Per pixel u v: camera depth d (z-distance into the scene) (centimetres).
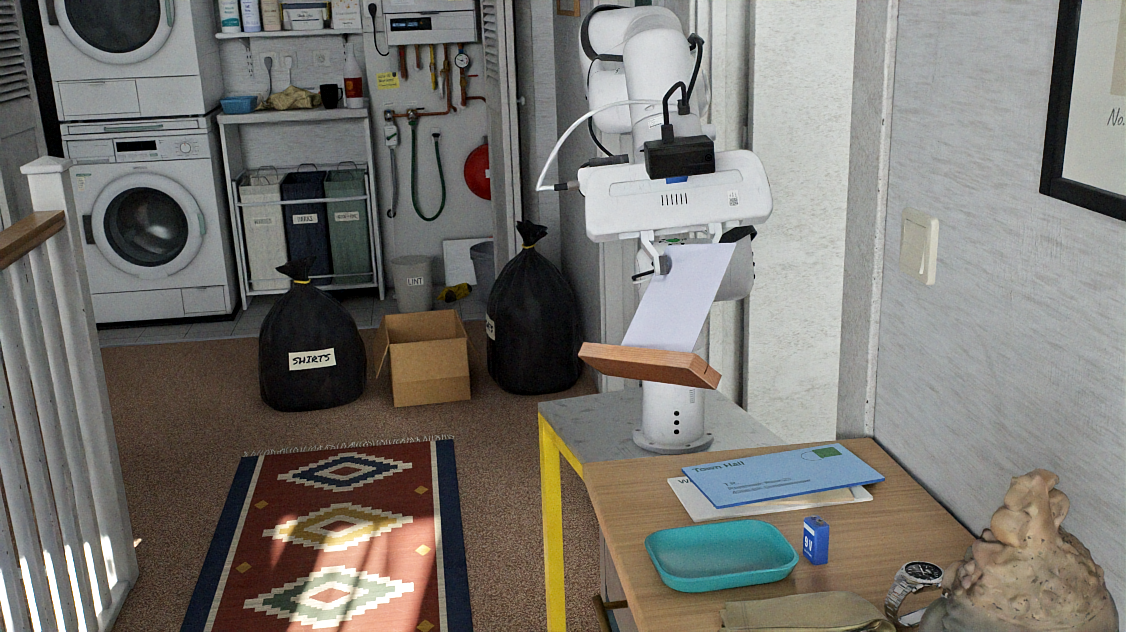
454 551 277.1
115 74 447.9
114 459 258.0
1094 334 96.0
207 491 316.9
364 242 500.6
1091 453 97.8
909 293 132.3
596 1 332.2
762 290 234.0
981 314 115.4
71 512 231.7
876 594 107.0
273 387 371.3
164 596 261.8
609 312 361.8
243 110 475.7
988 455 116.2
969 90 114.5
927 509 123.7
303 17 492.3
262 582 265.6
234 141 500.7
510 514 296.7
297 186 488.3
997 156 109.9
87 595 237.9
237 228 491.5
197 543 286.8
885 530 119.3
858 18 137.8
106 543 260.9
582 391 385.0
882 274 139.1
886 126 133.2
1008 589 50.7
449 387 378.1
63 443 229.5
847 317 148.7
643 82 115.2
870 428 145.6
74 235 240.8
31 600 211.8
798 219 230.3
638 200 114.0
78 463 240.5
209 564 274.9
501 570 268.3
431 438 349.0
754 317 235.7
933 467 129.4
